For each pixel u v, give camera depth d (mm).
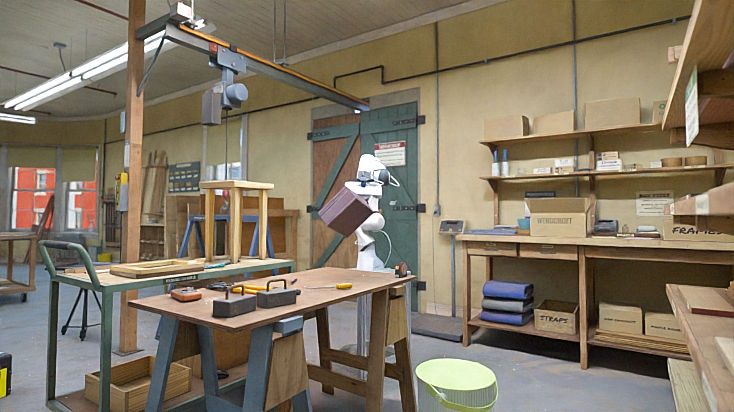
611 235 2829
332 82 4987
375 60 4631
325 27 4524
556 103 3518
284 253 4942
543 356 2943
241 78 5989
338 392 2340
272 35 4728
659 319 2601
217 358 2071
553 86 3537
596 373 2628
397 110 4443
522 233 3167
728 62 1043
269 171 5580
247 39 4837
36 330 3570
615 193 3244
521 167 3447
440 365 1813
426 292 4160
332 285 1774
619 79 3257
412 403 1976
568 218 2787
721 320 1193
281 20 4363
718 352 915
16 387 2398
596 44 3359
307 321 3889
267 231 2918
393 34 4504
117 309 4361
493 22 3863
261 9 4129
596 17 3367
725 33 831
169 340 1499
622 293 3193
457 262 3981
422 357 2916
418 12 4185
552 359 2882
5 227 8403
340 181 4868
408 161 4341
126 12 4198
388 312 1815
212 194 2280
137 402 1654
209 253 2260
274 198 5137
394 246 4402
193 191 6579
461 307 3930
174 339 1503
